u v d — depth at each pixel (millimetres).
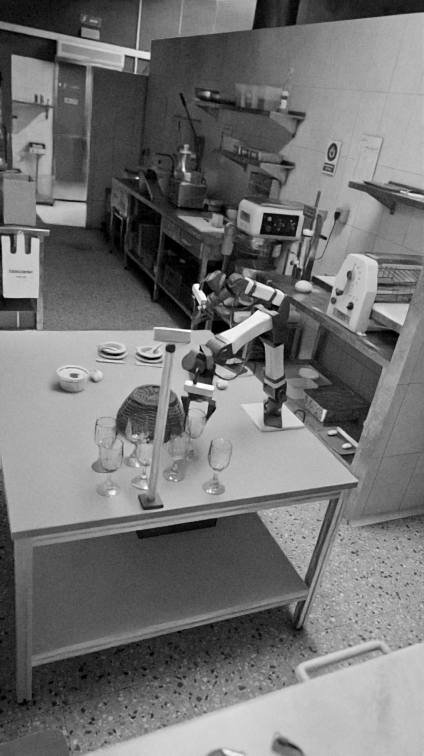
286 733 900
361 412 3334
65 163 9051
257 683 1935
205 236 4241
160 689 1859
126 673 1892
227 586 2000
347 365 3841
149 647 1995
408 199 2847
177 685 1882
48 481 1587
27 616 1561
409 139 3212
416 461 2781
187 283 4851
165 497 1605
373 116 3468
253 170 4849
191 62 5893
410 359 2399
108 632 1753
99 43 8420
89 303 5087
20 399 1965
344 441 3088
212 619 1909
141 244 5884
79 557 2013
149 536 2157
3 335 2423
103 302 5170
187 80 6014
